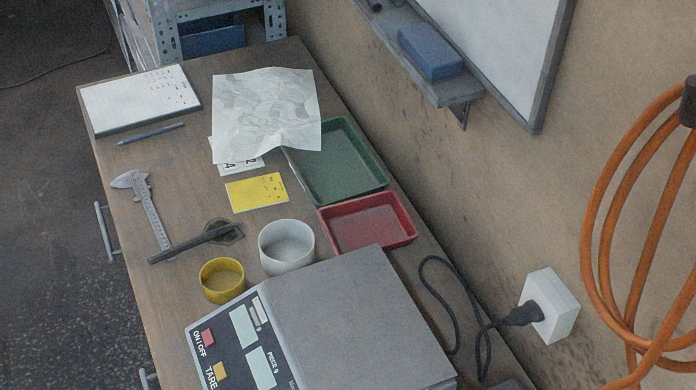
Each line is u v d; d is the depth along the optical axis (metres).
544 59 0.808
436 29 1.027
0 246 2.366
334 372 0.959
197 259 1.198
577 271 0.896
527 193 0.953
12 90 2.925
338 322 1.013
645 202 0.742
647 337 0.803
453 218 1.195
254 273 1.180
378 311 1.027
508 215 1.018
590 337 0.912
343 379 0.952
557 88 0.826
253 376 0.987
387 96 1.310
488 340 1.091
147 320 1.115
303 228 1.199
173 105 1.451
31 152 2.676
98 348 2.109
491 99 0.970
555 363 1.015
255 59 1.583
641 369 0.675
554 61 0.801
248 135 1.406
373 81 1.353
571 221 0.877
